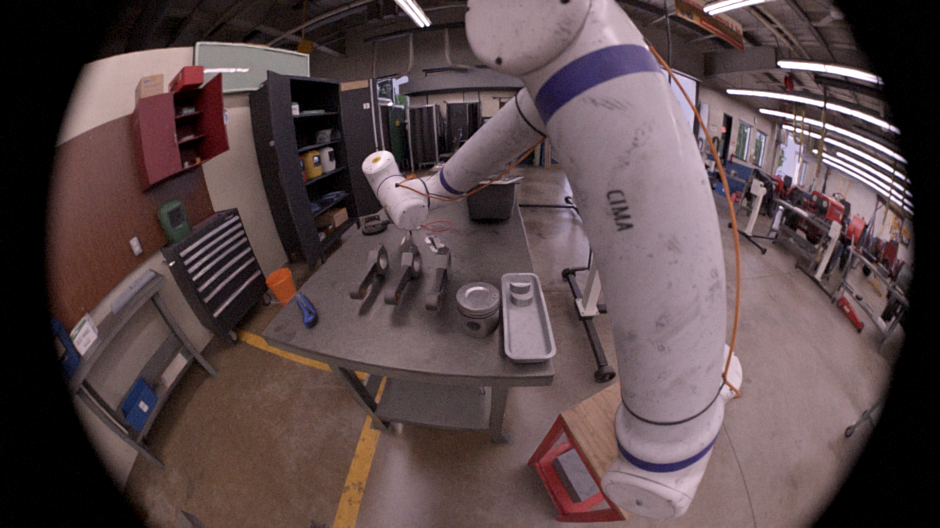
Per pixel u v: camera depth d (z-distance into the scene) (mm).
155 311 661
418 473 766
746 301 1444
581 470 589
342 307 580
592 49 125
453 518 583
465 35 5215
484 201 963
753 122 4813
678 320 142
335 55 5058
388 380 986
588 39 123
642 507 164
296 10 2795
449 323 541
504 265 748
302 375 1159
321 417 944
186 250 826
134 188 448
